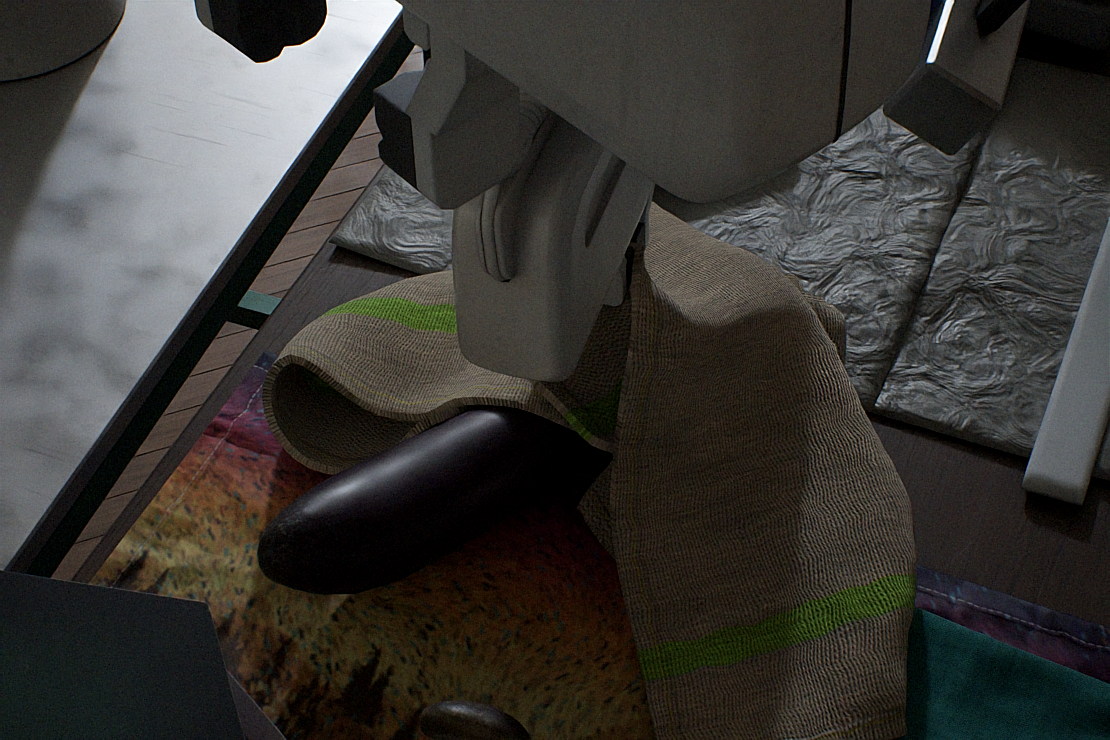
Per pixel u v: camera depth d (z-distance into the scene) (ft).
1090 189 2.718
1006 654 2.138
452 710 1.986
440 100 0.863
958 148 1.684
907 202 2.695
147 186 3.341
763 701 2.086
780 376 2.296
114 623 1.635
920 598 2.220
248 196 3.322
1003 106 2.849
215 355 5.820
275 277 6.060
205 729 1.561
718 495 2.243
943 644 2.150
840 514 2.199
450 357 2.384
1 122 3.466
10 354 3.056
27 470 2.885
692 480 2.233
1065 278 2.591
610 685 2.131
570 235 1.752
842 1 0.658
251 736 1.582
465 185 0.936
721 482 2.248
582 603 2.215
